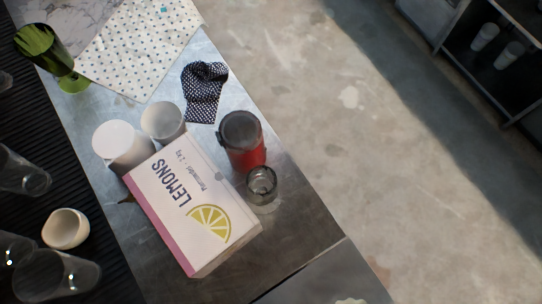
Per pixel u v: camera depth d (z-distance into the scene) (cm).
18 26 94.5
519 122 177.9
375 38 200.7
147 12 95.5
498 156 175.9
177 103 86.2
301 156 176.5
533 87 176.1
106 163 68.6
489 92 175.3
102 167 80.7
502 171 173.2
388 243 161.8
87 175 80.0
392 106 185.8
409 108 185.3
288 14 206.9
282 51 198.0
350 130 181.2
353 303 66.5
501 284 155.5
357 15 206.4
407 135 180.1
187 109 85.2
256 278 72.3
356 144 178.6
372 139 179.4
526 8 145.3
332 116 184.0
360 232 163.6
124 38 92.6
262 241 74.8
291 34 202.0
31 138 83.1
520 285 155.3
